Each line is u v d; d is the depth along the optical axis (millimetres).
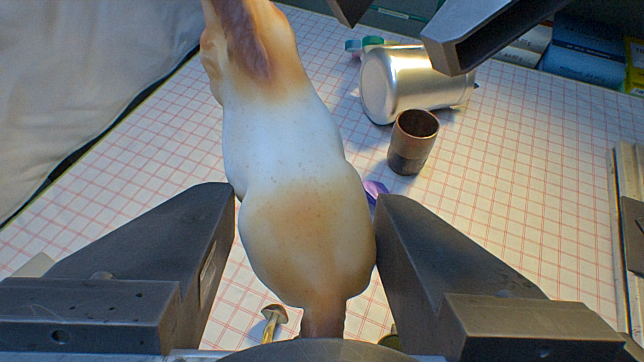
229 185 142
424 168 619
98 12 564
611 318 479
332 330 132
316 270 126
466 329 72
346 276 130
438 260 107
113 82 632
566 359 75
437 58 150
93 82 589
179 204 124
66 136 584
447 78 621
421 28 1594
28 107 516
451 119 695
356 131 665
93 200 553
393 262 122
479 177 613
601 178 623
